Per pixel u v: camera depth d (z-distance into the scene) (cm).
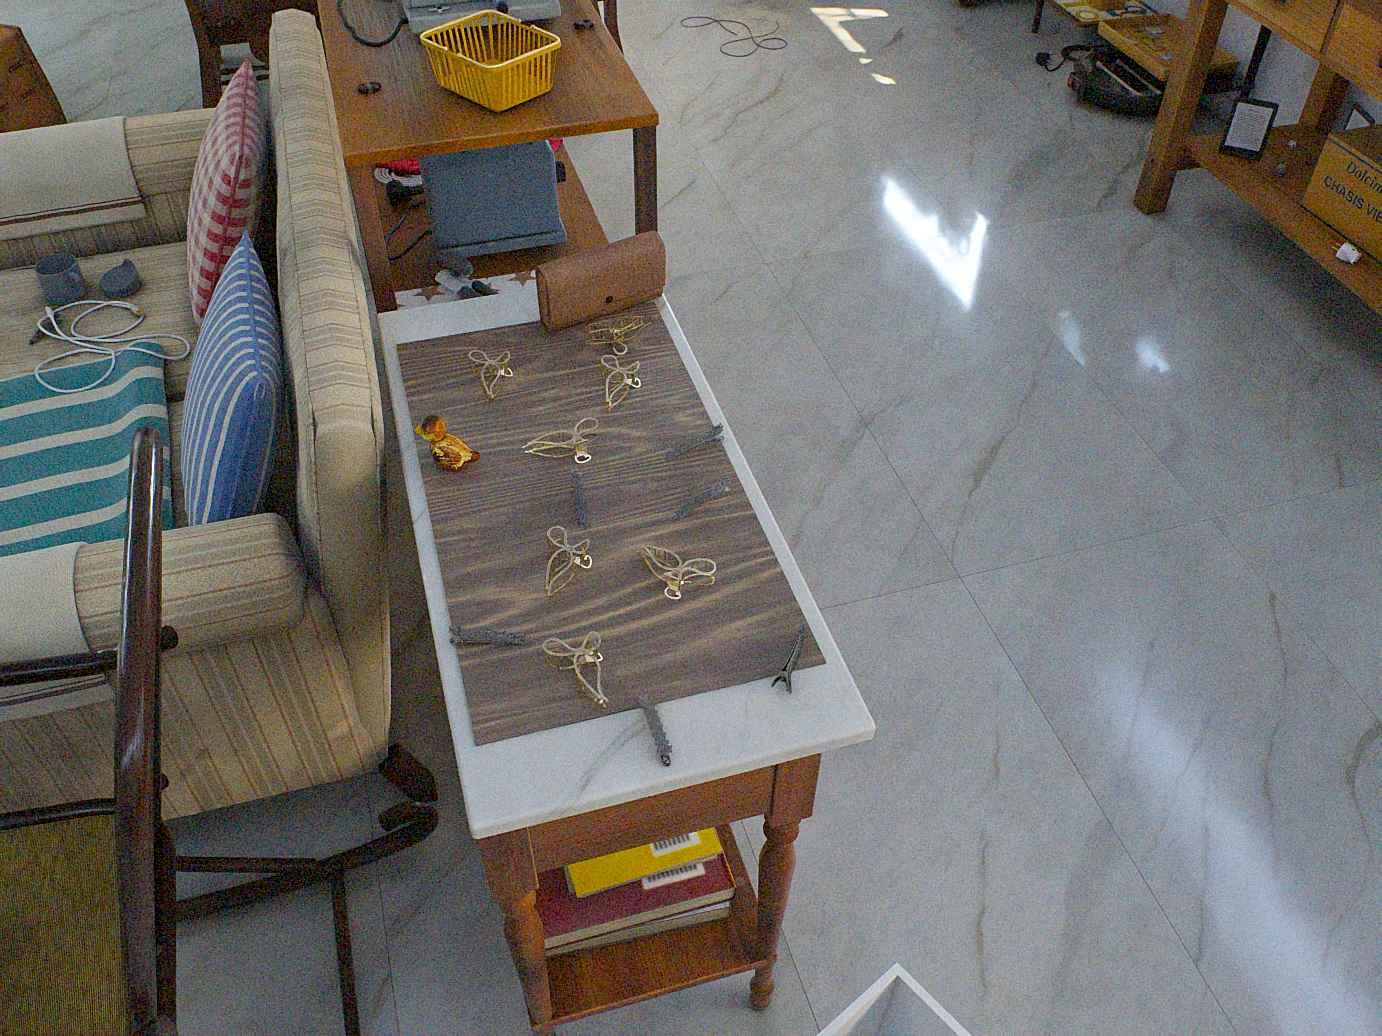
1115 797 201.6
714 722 120.3
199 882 188.2
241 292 168.6
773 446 265.5
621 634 128.0
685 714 121.0
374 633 167.8
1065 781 203.9
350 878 189.3
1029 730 211.5
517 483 144.7
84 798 170.6
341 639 166.3
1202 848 194.7
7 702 148.9
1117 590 235.8
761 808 130.3
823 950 181.8
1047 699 216.4
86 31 428.5
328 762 182.1
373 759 186.5
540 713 120.4
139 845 89.4
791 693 123.0
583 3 197.6
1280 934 183.7
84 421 199.7
